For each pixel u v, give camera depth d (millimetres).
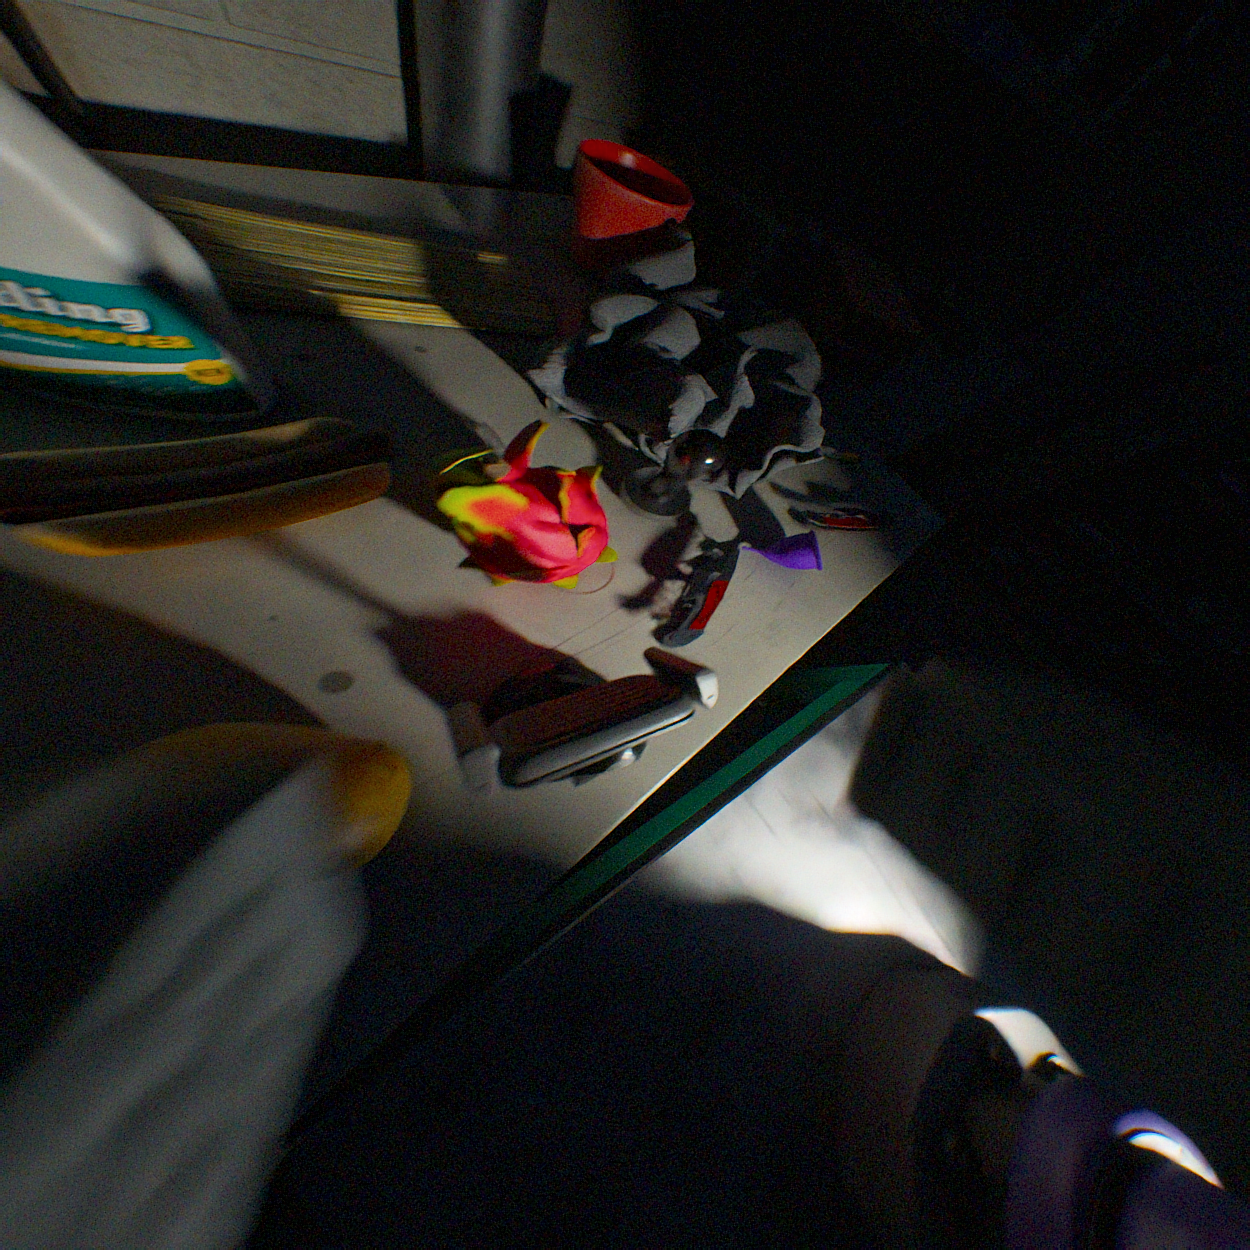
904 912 290
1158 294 1513
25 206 137
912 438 725
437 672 231
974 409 887
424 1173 168
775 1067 225
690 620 302
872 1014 247
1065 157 940
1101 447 1633
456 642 241
